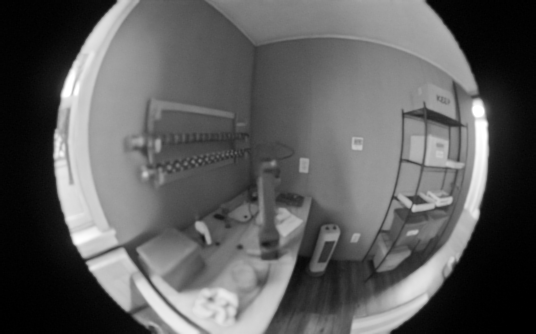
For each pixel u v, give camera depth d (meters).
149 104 0.354
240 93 0.960
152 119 0.342
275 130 1.085
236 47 0.800
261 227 0.418
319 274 0.829
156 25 0.225
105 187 0.188
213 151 0.765
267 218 0.433
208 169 0.716
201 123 0.655
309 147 1.003
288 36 0.909
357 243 0.912
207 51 0.573
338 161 0.934
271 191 0.458
